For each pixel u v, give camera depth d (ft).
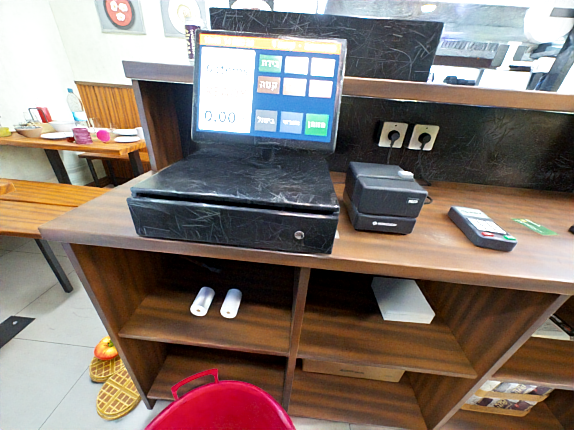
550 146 2.779
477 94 2.015
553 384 2.118
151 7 6.513
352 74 2.096
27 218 4.174
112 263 2.106
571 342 2.517
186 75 2.118
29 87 6.365
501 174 2.986
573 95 1.965
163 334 2.280
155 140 2.557
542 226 2.064
